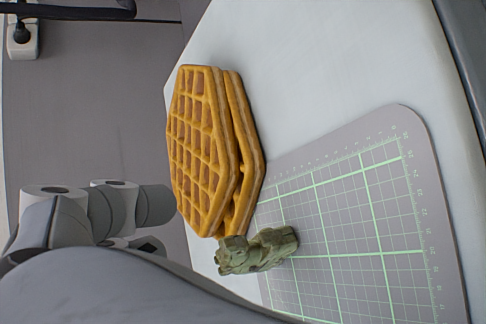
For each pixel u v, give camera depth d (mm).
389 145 190
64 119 742
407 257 184
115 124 789
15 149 683
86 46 799
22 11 400
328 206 241
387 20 184
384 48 188
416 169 175
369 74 200
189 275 53
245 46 329
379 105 197
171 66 882
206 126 344
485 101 165
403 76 179
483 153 164
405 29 174
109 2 849
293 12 258
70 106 754
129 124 803
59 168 715
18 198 665
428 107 168
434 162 165
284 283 302
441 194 163
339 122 228
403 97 181
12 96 702
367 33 198
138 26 868
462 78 171
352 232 222
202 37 421
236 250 243
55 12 418
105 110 786
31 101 718
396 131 185
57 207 103
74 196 126
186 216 417
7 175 665
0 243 629
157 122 833
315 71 244
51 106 735
